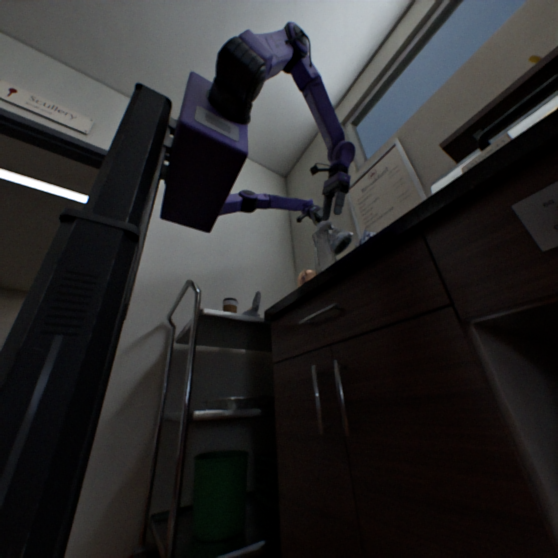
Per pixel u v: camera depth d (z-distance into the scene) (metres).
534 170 0.358
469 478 0.353
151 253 1.400
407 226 0.490
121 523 0.898
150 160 0.515
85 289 0.334
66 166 2.146
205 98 0.588
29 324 0.291
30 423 0.257
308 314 0.761
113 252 0.375
